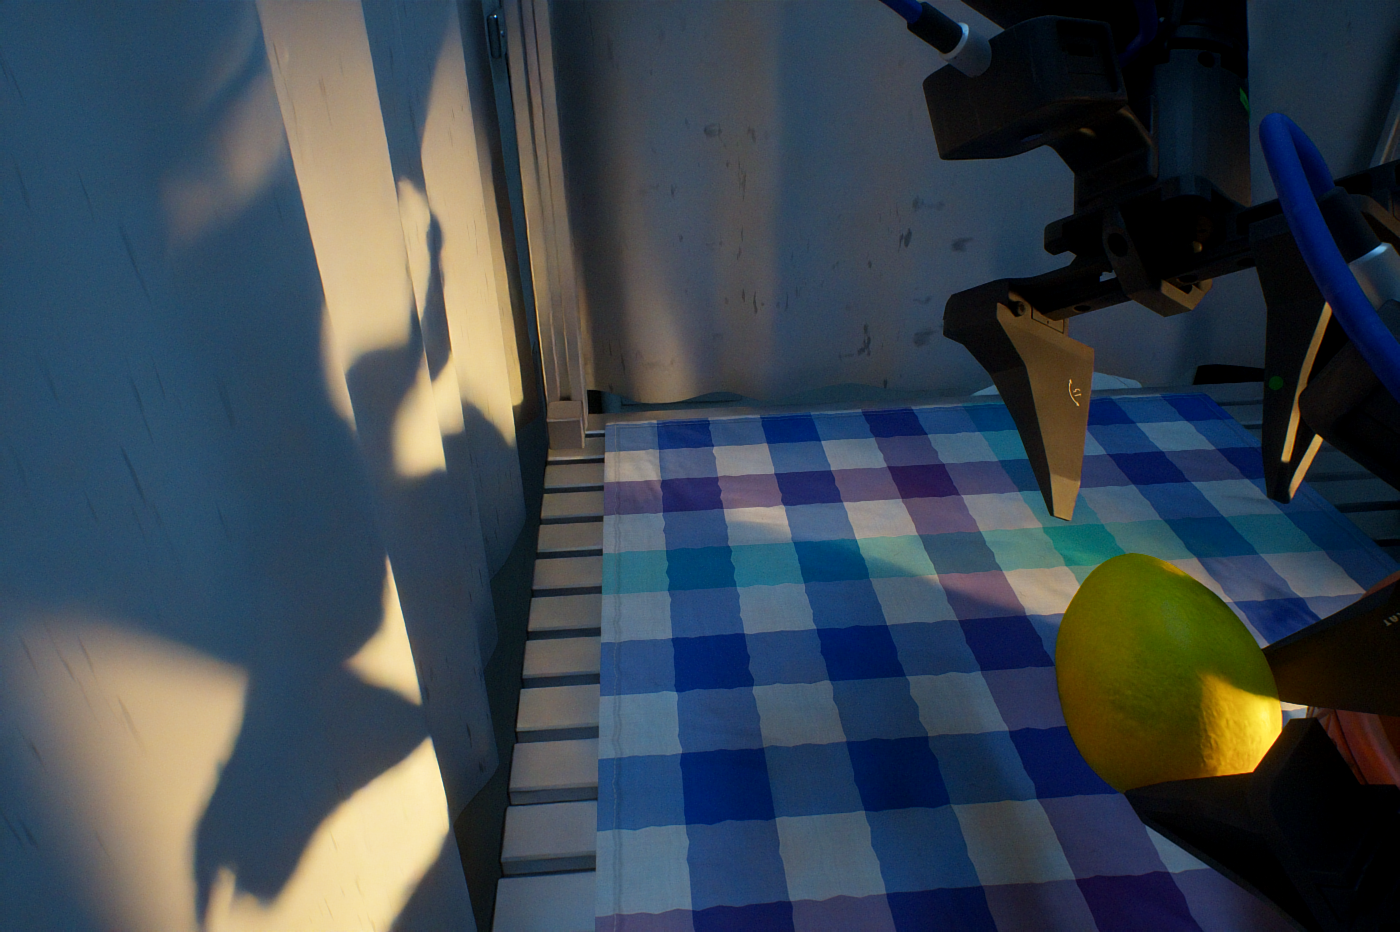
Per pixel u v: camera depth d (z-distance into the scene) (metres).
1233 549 0.603
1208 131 0.312
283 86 0.268
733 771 0.459
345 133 0.293
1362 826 0.197
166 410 0.192
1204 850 0.254
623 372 0.777
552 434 0.712
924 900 0.400
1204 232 0.329
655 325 0.745
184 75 0.188
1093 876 0.409
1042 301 0.364
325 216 0.293
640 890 0.406
